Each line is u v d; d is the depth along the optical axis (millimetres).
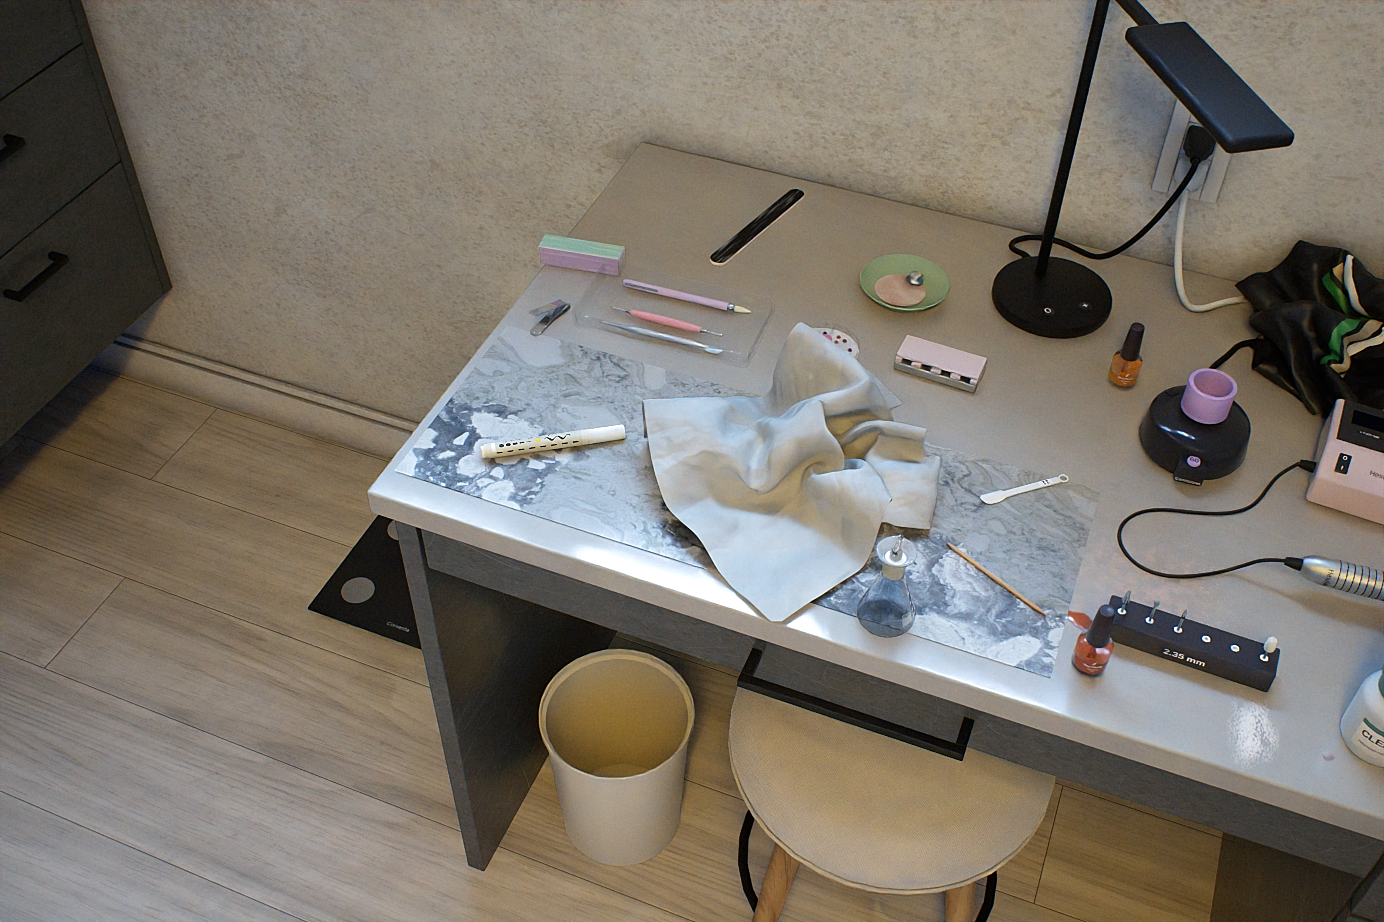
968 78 1517
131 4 1922
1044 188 1572
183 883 1829
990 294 1532
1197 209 1517
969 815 1378
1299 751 1117
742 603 1220
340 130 1931
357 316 2188
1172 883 1844
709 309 1508
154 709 2022
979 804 1387
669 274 1551
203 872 1841
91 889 1821
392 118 1879
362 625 2107
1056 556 1261
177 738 1988
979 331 1486
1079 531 1283
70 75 1974
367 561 2198
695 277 1547
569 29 1674
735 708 1496
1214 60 1175
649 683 1824
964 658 1180
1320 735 1128
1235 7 1357
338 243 2090
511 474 1327
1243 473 1340
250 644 2108
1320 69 1365
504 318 1493
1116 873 1854
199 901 1811
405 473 1327
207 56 1933
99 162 2077
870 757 1421
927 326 1491
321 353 2287
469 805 1726
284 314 2255
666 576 1241
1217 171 1472
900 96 1564
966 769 1414
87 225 2090
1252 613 1218
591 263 1543
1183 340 1480
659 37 1633
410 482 1320
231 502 2315
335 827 1891
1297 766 1107
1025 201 1593
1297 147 1427
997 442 1366
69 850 1860
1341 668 1176
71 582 2190
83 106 2014
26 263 1994
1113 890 1836
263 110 1962
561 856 1864
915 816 1376
